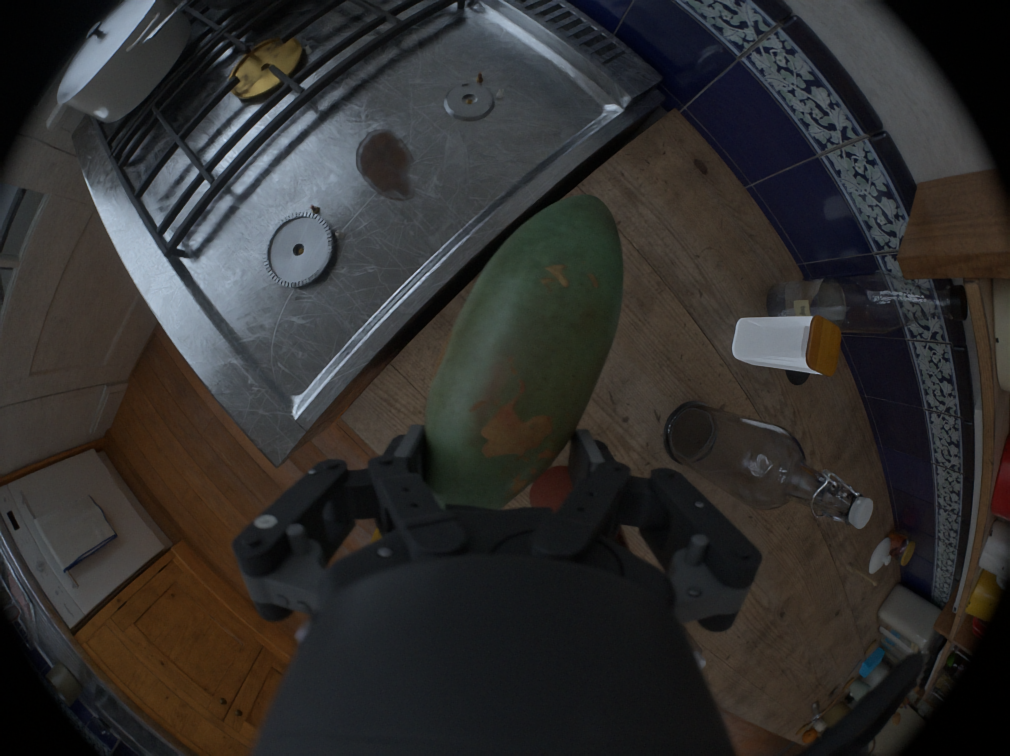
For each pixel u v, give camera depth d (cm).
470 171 43.8
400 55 40.6
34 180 28.5
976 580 20.9
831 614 62.6
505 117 43.2
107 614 70.5
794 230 45.6
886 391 46.5
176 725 60.9
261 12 32.8
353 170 42.5
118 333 100.4
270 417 44.0
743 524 54.7
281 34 37.6
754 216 48.7
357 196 43.0
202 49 32.5
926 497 45.2
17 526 49.2
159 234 37.1
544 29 38.0
